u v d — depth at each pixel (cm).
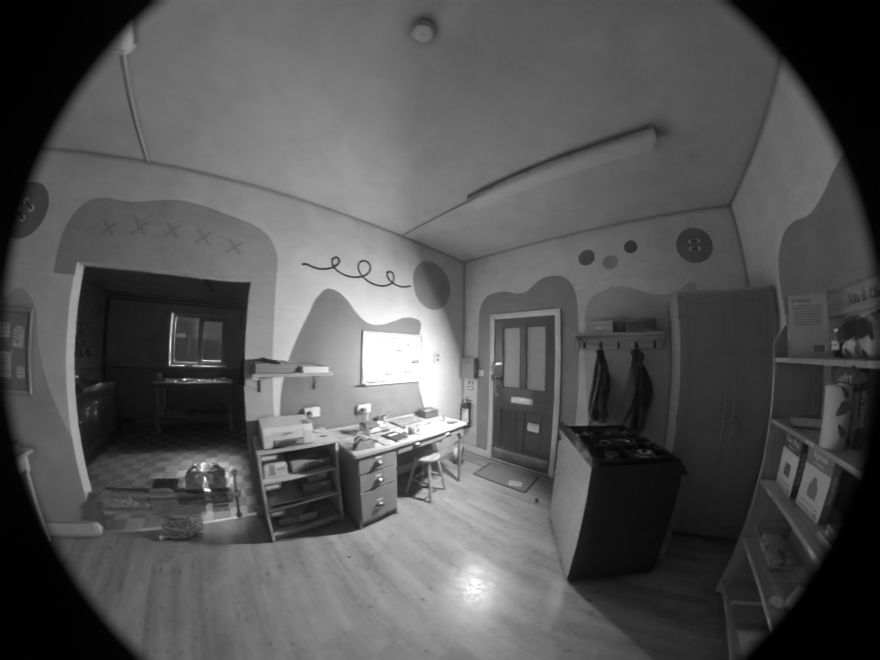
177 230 121.4
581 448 131.9
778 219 68.0
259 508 156.6
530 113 108.8
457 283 360.1
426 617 90.9
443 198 206.8
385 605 97.3
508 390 308.2
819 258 40.2
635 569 96.9
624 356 212.4
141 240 101.3
